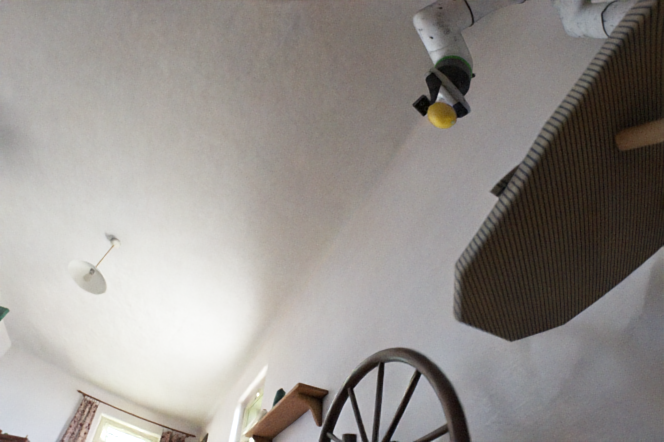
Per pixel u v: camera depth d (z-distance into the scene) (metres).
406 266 1.325
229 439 2.679
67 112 1.726
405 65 1.663
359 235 1.966
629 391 0.421
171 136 1.868
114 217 2.190
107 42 1.514
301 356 1.956
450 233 1.146
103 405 3.645
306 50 1.619
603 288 0.454
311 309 2.176
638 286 0.487
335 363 1.508
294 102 1.777
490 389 0.707
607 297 0.542
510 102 1.114
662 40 0.246
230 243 2.325
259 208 2.163
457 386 0.805
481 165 1.139
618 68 0.268
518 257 0.411
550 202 0.363
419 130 1.806
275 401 1.626
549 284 0.442
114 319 2.857
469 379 0.780
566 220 0.378
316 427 1.378
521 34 1.197
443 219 1.225
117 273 2.505
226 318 2.791
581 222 0.380
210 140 1.891
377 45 1.606
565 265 0.422
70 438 3.016
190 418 4.074
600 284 0.448
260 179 2.044
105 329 2.960
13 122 1.714
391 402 1.014
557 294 0.455
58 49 1.488
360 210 2.125
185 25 1.513
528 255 0.410
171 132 1.853
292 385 1.875
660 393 0.378
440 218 1.247
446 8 0.711
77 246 2.345
